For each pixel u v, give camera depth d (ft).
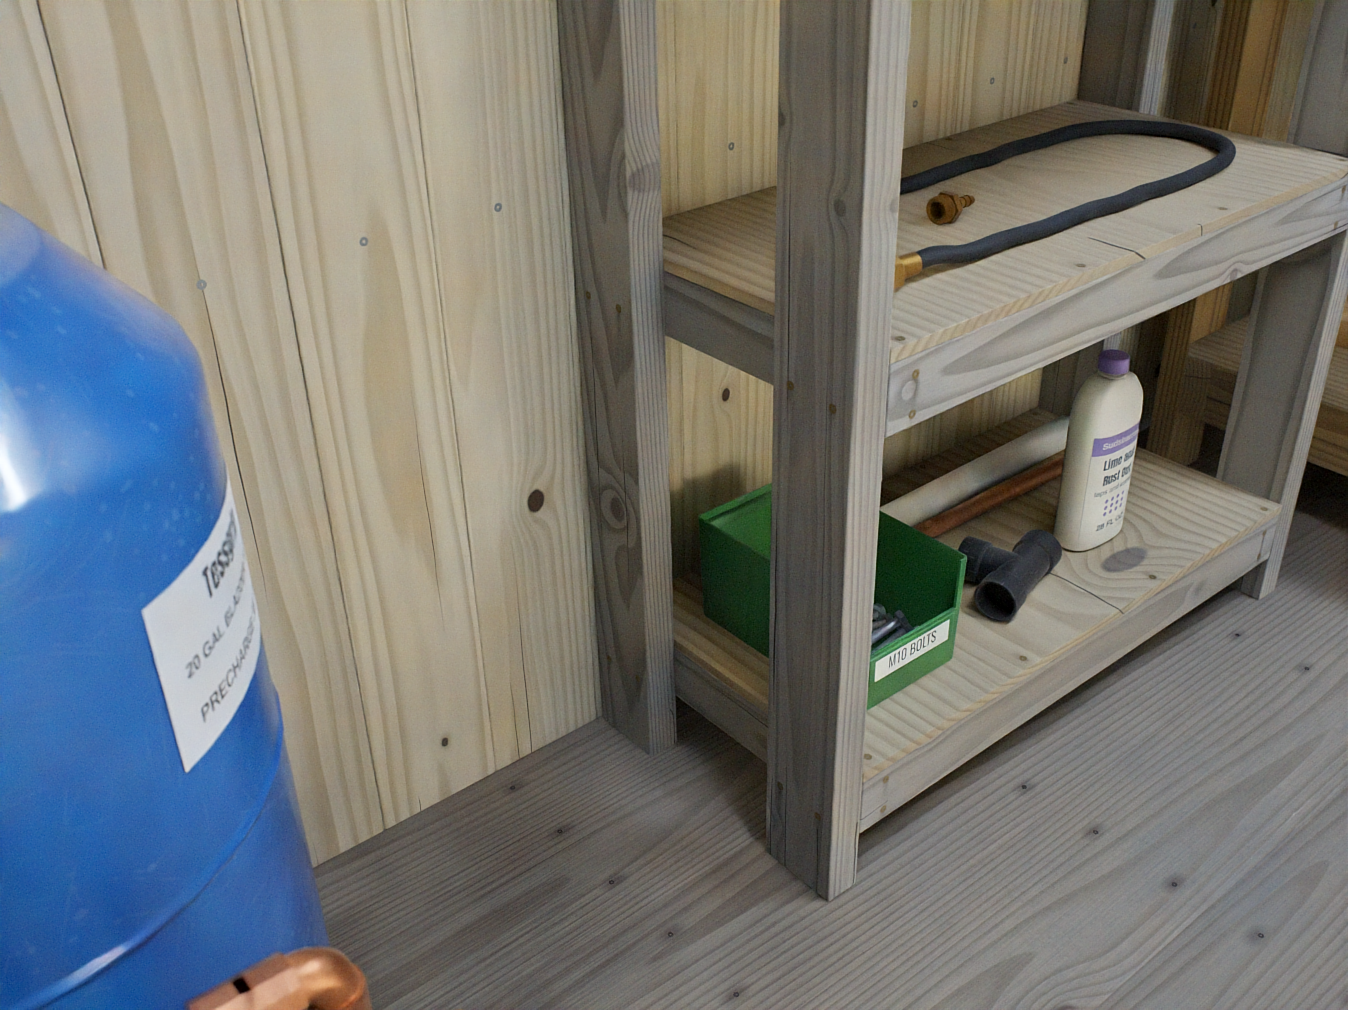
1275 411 5.158
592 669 4.838
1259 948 3.969
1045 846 4.347
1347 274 4.840
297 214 3.447
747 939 4.048
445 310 3.848
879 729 4.167
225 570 2.314
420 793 4.521
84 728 2.006
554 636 4.646
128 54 3.040
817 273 3.233
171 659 2.142
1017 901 4.150
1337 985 3.848
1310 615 5.405
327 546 3.898
